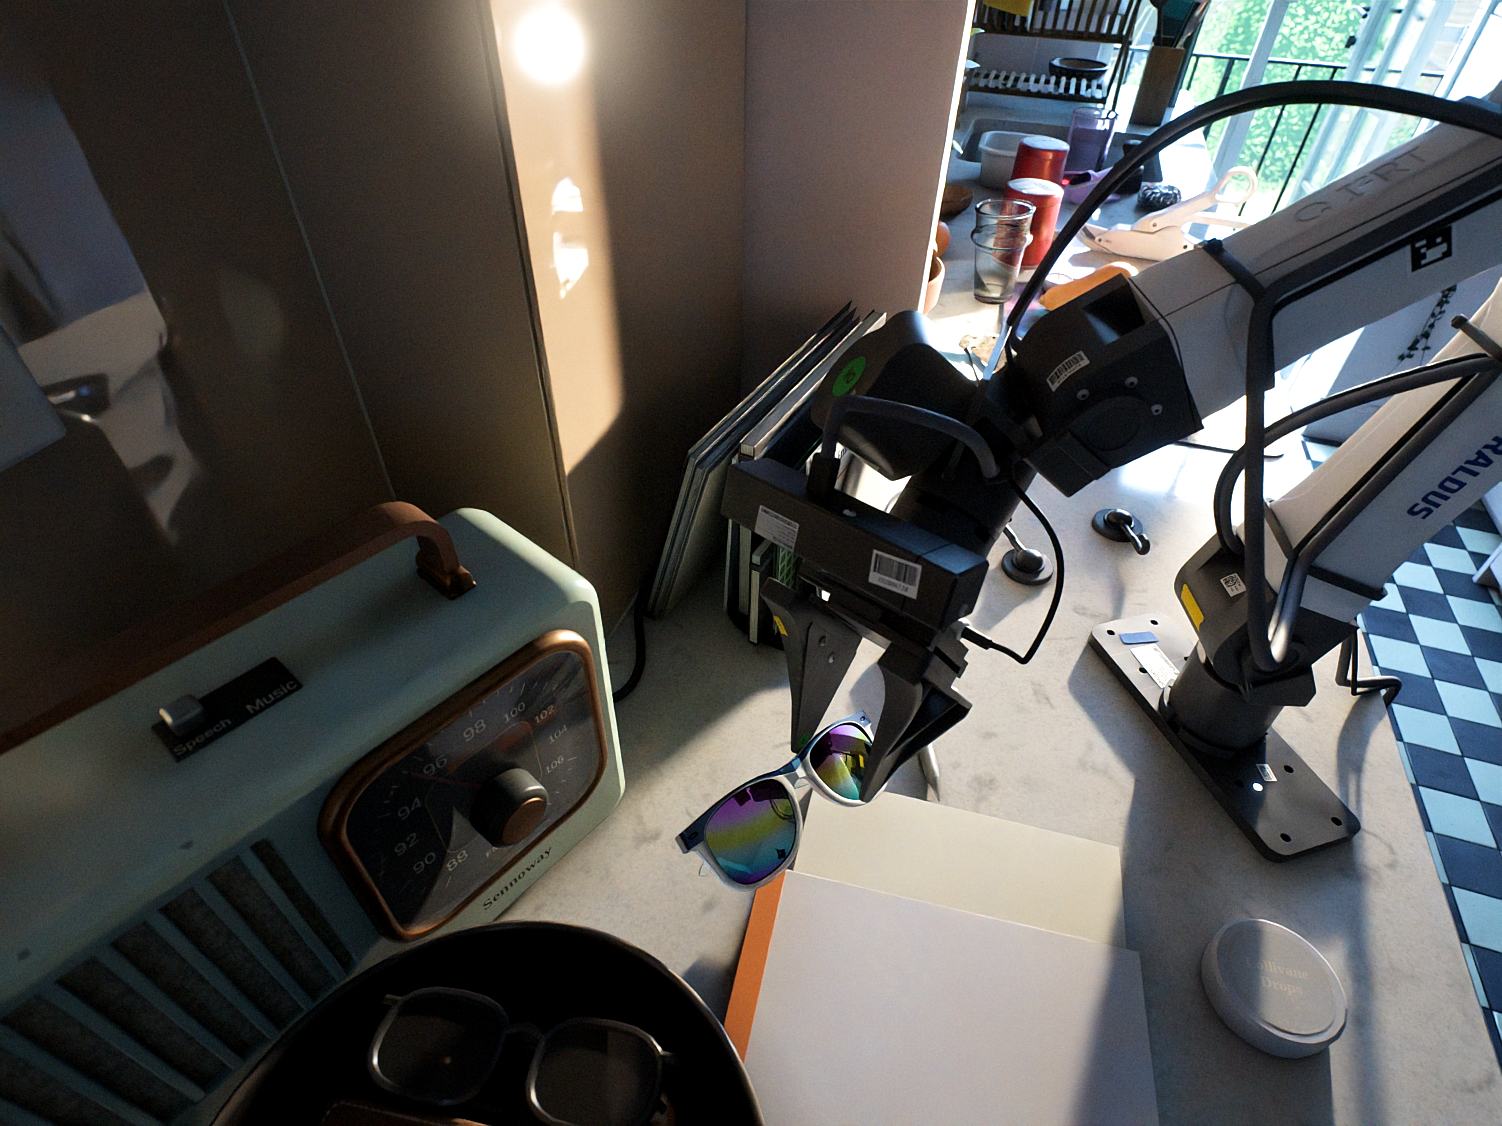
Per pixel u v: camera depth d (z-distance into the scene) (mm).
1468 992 446
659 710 576
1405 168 329
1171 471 814
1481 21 2052
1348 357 2392
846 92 623
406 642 345
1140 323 402
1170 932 467
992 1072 396
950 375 381
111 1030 285
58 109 320
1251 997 421
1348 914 477
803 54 616
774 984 424
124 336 364
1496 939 1378
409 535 335
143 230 361
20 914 255
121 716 313
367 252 437
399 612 358
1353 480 427
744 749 553
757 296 752
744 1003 416
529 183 392
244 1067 346
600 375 511
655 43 481
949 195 1387
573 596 377
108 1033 285
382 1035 352
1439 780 1613
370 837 341
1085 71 1979
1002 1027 411
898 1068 396
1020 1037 408
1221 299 345
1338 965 455
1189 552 721
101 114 335
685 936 458
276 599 302
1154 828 516
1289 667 475
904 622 384
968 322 1056
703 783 532
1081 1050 404
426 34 353
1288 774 537
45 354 335
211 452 419
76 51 321
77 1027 279
